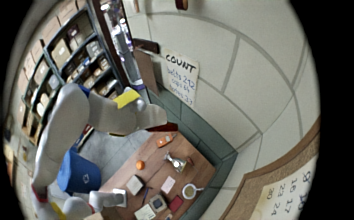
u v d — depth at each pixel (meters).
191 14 0.227
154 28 0.400
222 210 0.214
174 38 0.361
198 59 0.341
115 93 2.086
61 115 0.083
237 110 0.309
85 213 0.196
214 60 0.284
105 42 1.286
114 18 4.482
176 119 0.884
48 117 0.901
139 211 0.566
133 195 0.633
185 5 0.186
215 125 0.485
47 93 0.887
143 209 0.573
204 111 0.503
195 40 0.293
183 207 0.547
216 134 0.517
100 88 1.789
